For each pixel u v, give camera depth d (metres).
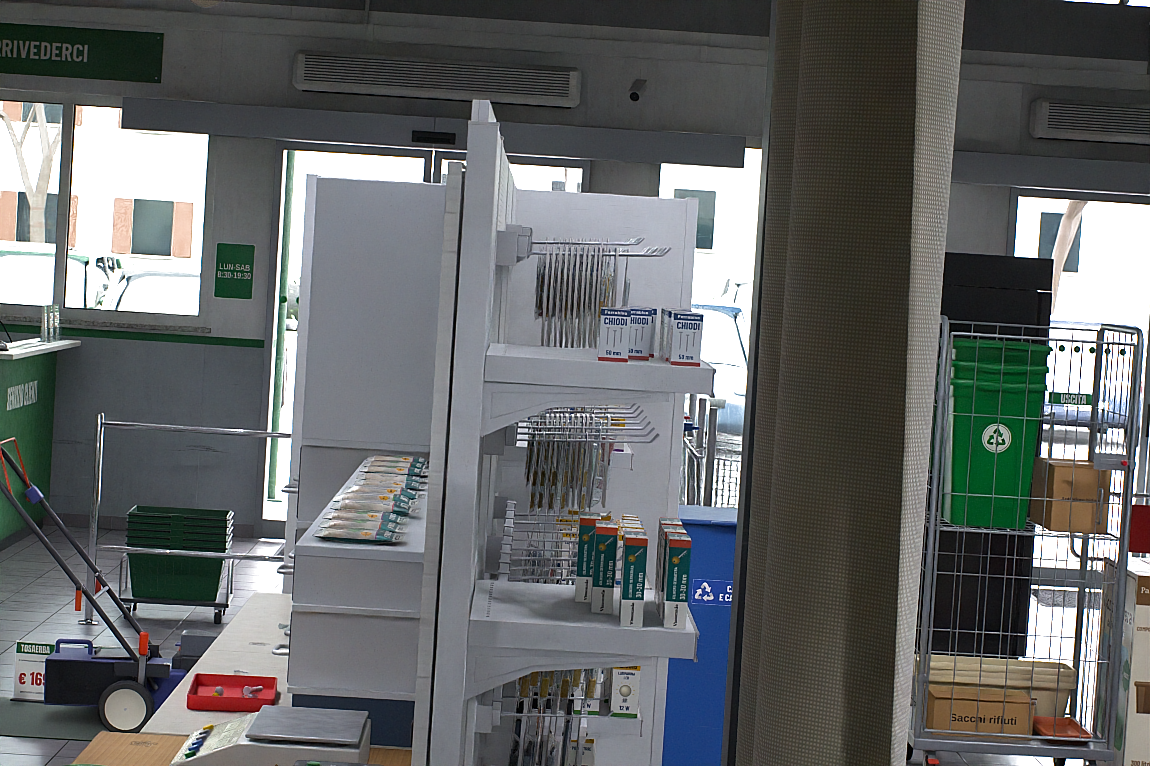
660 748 6.950
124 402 15.744
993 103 15.730
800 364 1.629
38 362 15.047
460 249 3.560
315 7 15.640
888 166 1.592
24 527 15.066
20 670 9.986
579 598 3.694
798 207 1.638
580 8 15.664
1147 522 11.910
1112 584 9.782
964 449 9.437
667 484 6.914
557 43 15.630
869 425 1.596
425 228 4.844
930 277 1.506
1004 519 9.467
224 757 4.396
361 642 4.896
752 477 1.904
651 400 3.449
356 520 3.646
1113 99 15.740
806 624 1.620
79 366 15.729
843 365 1.608
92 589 12.024
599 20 15.670
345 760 4.399
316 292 4.847
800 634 1.623
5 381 14.131
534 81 15.440
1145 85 15.695
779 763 1.632
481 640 3.458
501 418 3.447
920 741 9.343
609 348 3.458
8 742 9.202
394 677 4.900
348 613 4.879
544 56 15.676
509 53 15.672
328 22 15.606
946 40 1.504
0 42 15.617
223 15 15.595
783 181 1.863
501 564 4.490
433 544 3.449
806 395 1.624
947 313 12.002
